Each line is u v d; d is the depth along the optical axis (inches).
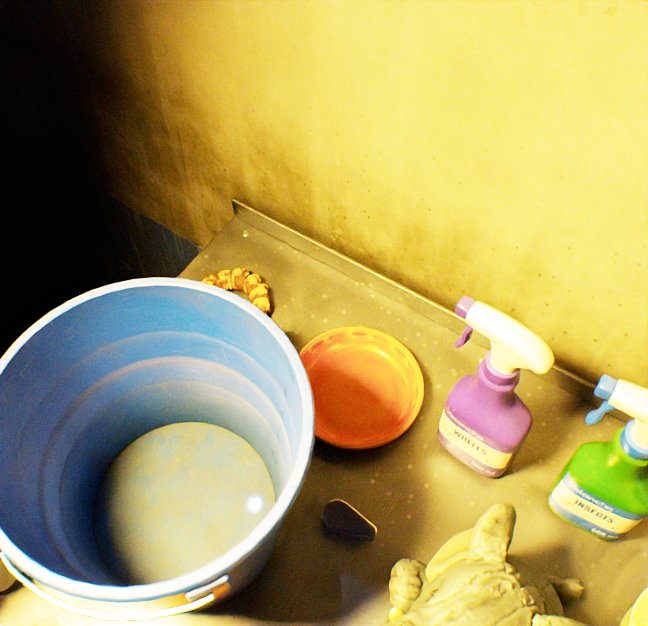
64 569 23.79
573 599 29.03
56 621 29.57
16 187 60.56
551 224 28.60
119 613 29.74
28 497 25.53
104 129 44.28
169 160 42.42
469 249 32.62
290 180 36.82
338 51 28.53
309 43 29.12
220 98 35.22
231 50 32.18
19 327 73.19
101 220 54.88
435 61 26.13
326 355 35.96
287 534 31.49
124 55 37.27
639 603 26.44
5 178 60.57
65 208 57.43
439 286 35.97
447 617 21.62
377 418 34.06
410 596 27.76
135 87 38.87
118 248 56.95
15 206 64.17
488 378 27.40
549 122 25.15
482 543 23.70
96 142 46.14
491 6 23.18
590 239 27.95
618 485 27.22
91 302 26.14
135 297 26.72
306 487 32.65
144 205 48.68
